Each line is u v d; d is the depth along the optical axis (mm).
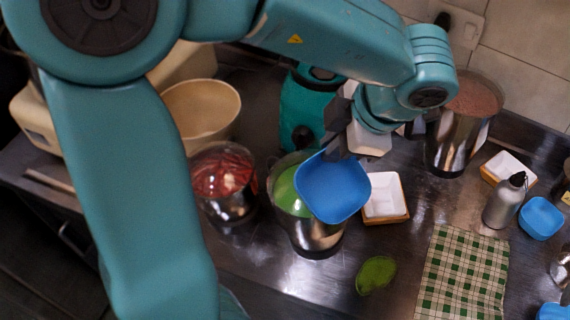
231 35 223
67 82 164
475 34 846
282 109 767
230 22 217
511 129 1039
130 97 193
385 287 787
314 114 750
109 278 239
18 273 849
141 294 252
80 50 155
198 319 299
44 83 158
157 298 262
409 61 340
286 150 844
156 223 241
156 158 222
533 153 1092
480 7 807
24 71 494
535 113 1011
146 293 255
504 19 819
